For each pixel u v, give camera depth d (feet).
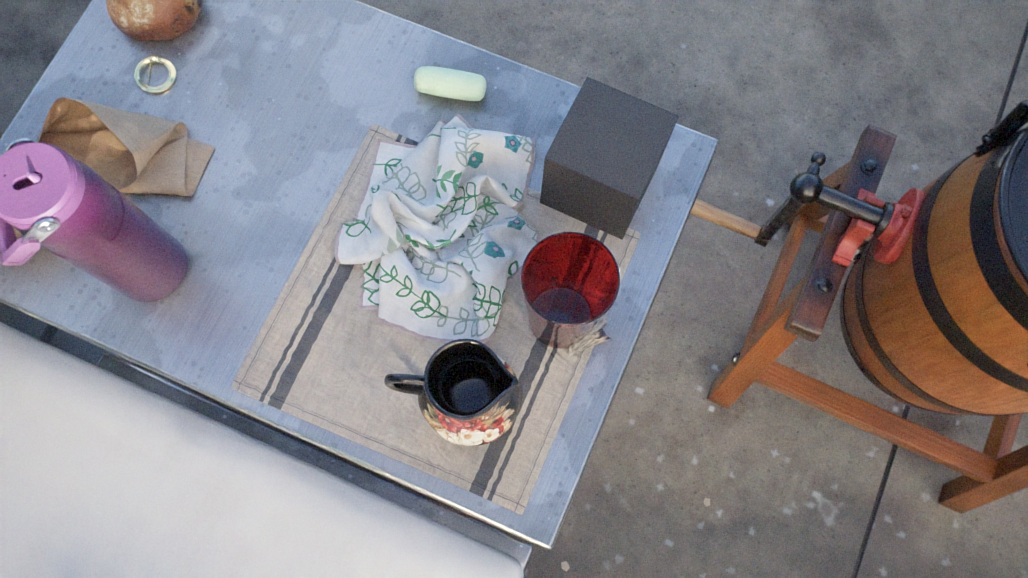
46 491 2.946
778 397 5.728
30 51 6.476
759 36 6.481
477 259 2.916
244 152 3.167
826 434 5.659
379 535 2.888
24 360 3.059
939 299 3.718
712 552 5.458
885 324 4.209
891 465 5.605
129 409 3.009
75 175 2.288
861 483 5.571
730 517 5.517
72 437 2.996
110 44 3.294
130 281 2.770
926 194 3.996
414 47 3.284
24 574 2.872
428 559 2.866
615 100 2.783
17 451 2.984
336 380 2.928
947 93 6.342
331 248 3.059
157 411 3.007
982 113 6.296
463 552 2.872
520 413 2.894
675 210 3.096
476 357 2.542
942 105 6.315
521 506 2.810
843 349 5.816
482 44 6.474
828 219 4.470
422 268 3.000
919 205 3.964
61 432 3.001
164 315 2.997
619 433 5.667
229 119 3.204
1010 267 3.321
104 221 2.435
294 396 2.914
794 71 6.398
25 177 2.281
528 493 2.822
